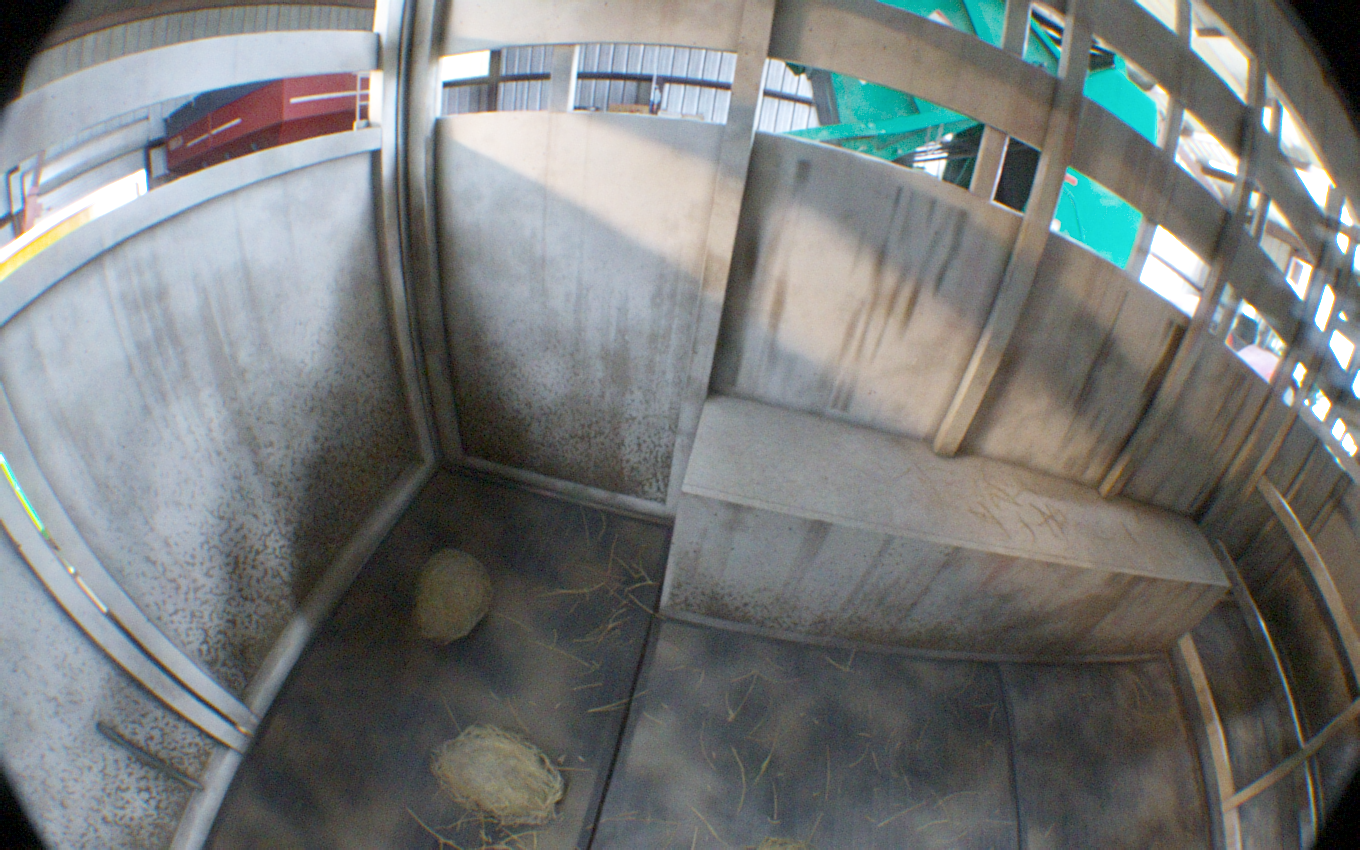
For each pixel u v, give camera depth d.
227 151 3.111
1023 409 0.929
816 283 0.883
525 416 1.219
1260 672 0.702
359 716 0.687
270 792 0.481
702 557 0.904
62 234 0.495
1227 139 0.349
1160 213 0.553
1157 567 0.752
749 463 0.892
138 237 0.286
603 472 1.283
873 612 0.924
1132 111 1.581
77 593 0.215
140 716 0.296
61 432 0.210
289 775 0.529
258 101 2.580
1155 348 0.731
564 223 0.898
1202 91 0.322
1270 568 0.945
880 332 0.913
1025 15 0.442
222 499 0.560
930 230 0.765
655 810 0.673
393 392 1.064
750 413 1.027
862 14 0.542
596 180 0.834
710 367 0.989
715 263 0.855
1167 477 0.907
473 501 1.206
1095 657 0.945
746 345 0.993
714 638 0.991
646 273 0.937
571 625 0.969
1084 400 0.869
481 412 1.242
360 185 0.733
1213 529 0.862
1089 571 0.753
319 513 0.847
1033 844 0.547
